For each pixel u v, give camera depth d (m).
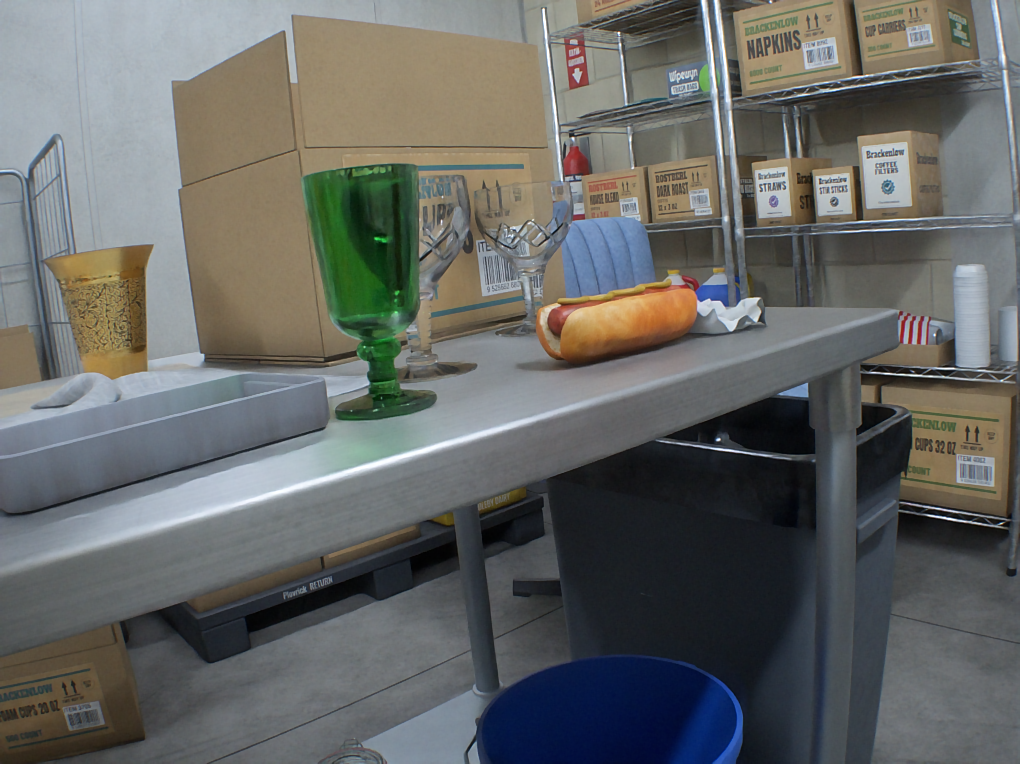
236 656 2.123
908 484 2.256
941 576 2.094
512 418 0.467
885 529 1.071
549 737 0.955
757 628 1.031
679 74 2.690
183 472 0.419
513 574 2.519
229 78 0.791
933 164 2.212
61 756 1.629
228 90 0.796
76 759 1.627
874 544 1.051
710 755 0.888
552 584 2.298
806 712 1.008
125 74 2.611
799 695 1.005
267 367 0.818
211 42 2.796
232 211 0.830
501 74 0.918
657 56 3.170
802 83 2.287
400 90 0.812
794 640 0.991
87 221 2.583
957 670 1.630
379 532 0.409
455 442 0.436
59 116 2.482
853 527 0.794
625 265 2.373
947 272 2.457
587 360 0.623
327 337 0.763
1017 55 2.109
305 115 0.731
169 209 2.763
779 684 1.021
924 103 2.391
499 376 0.613
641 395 0.525
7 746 1.563
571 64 3.525
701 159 2.645
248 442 0.450
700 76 2.632
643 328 0.635
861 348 0.715
